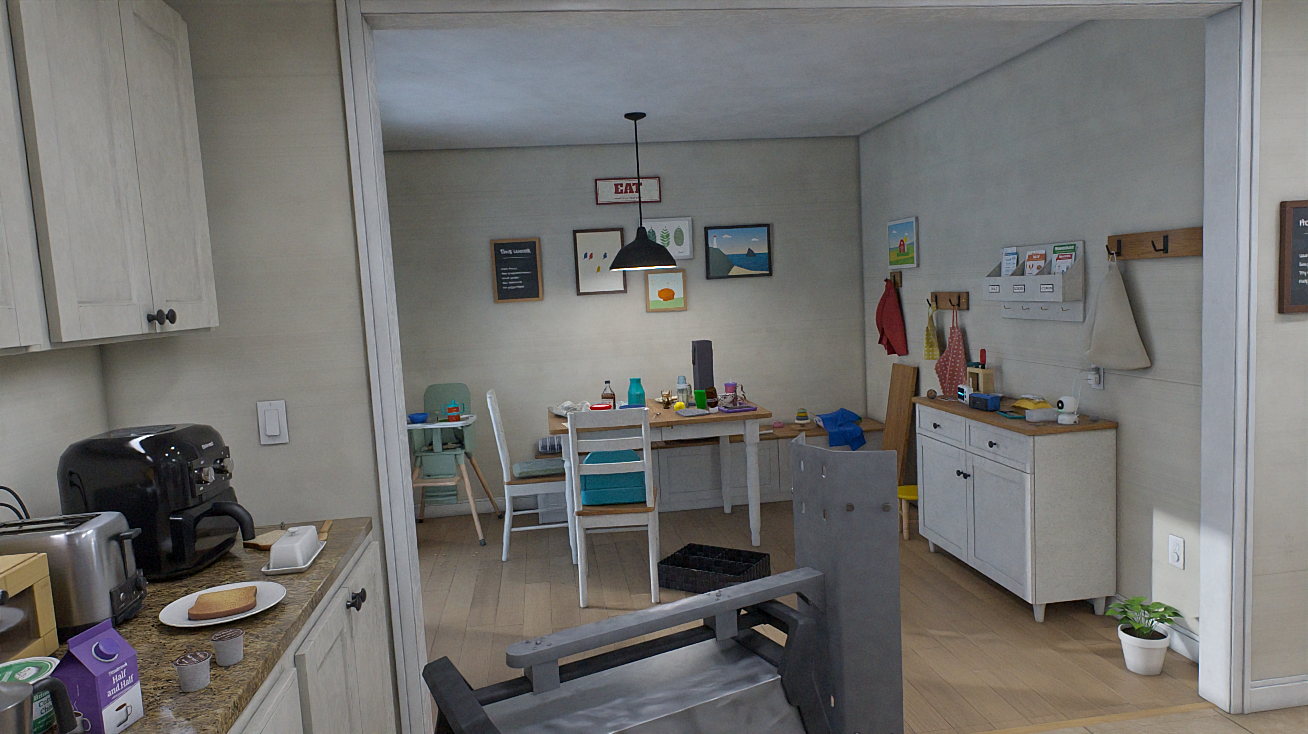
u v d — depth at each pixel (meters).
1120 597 3.341
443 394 5.227
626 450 3.831
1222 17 2.462
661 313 5.605
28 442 1.761
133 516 1.661
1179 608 3.034
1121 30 3.125
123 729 1.096
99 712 1.060
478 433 5.511
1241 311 2.484
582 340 5.549
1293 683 2.627
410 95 3.873
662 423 4.301
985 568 3.661
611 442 3.720
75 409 1.946
